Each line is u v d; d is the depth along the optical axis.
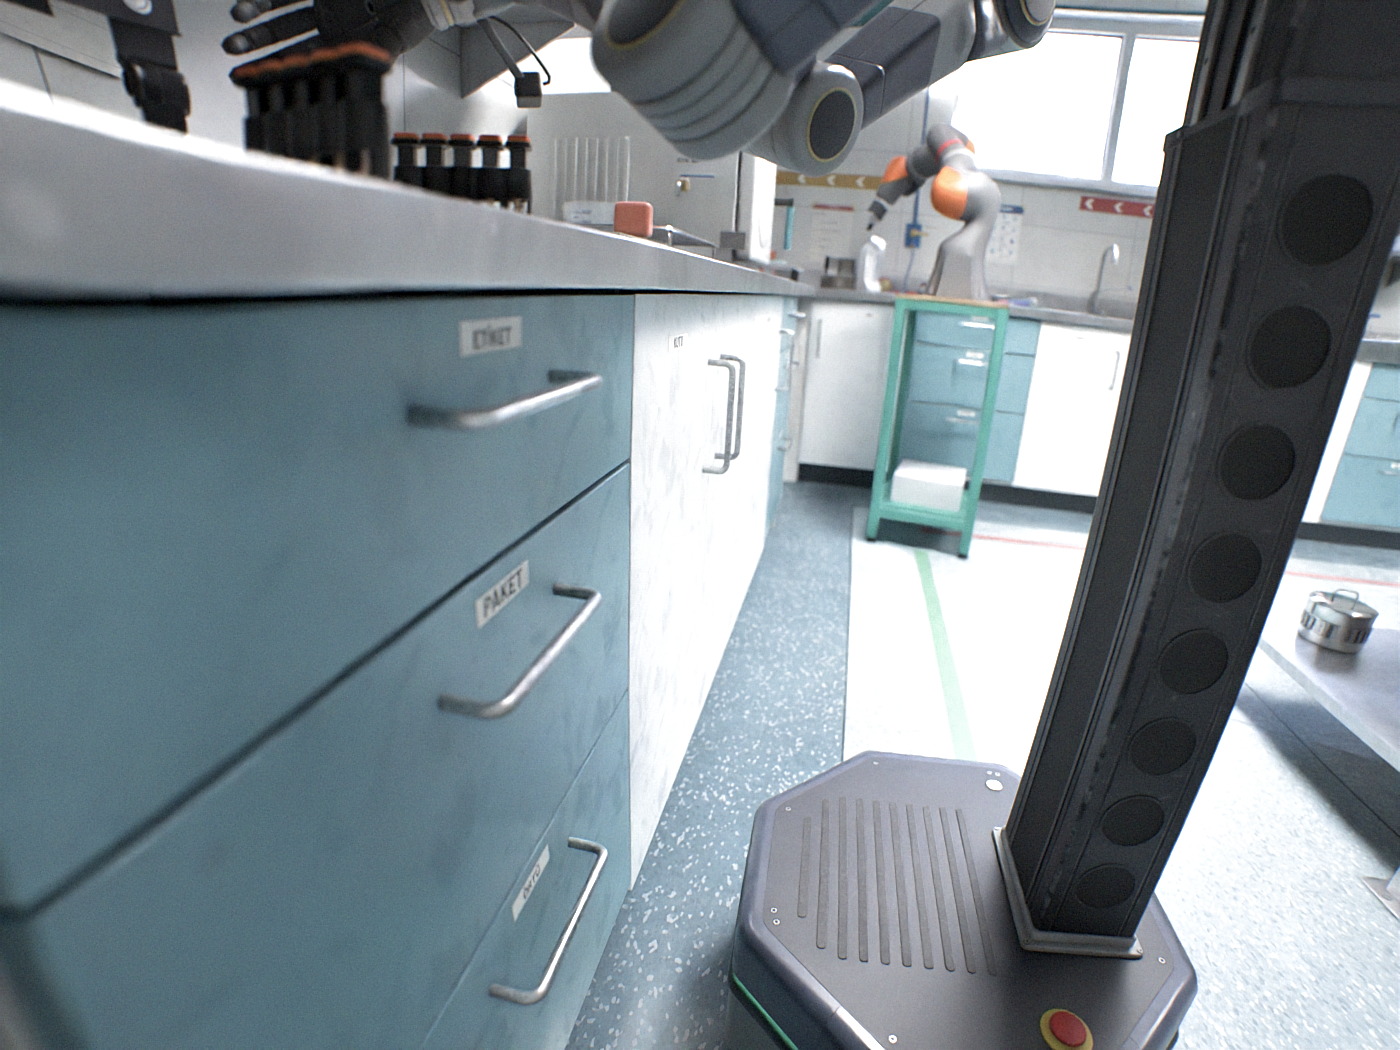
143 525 0.180
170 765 0.195
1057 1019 0.563
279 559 0.237
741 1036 0.702
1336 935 0.929
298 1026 0.259
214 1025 0.217
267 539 0.230
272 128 0.307
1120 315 3.282
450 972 0.391
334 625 0.271
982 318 2.850
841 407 3.085
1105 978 0.612
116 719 0.176
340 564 0.272
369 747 0.301
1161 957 0.634
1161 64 2.990
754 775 1.271
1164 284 0.534
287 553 0.240
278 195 0.189
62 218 0.133
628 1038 0.765
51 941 0.164
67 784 0.164
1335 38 0.391
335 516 0.266
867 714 1.483
